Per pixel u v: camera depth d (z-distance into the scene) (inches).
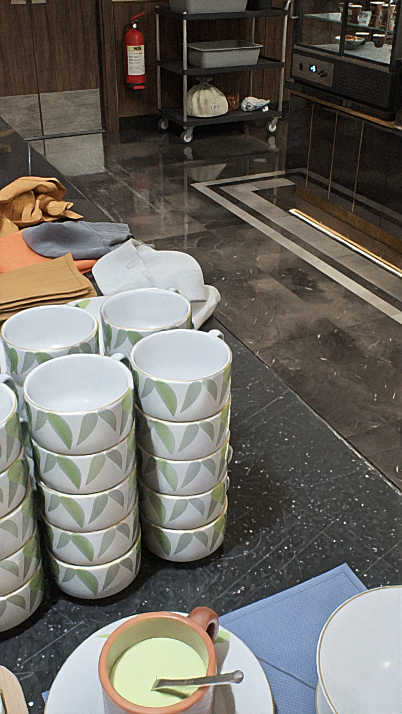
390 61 127.73
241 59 206.53
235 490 30.89
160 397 22.91
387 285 128.44
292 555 27.74
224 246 143.17
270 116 215.51
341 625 22.27
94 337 25.13
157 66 211.82
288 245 143.92
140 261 45.74
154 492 25.27
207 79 208.74
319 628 24.77
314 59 147.20
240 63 207.14
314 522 29.28
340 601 25.73
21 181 57.67
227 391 23.91
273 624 24.88
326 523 29.24
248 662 22.84
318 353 107.94
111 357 23.92
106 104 215.76
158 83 214.24
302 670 23.38
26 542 23.17
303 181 161.74
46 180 59.89
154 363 25.37
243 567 27.20
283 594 25.98
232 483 31.27
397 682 22.35
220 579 26.70
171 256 45.57
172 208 161.83
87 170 185.86
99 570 24.46
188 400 22.86
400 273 132.90
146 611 25.43
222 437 24.61
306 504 30.18
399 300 123.37
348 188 147.58
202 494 25.22
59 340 27.29
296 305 121.40
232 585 26.46
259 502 30.26
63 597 25.92
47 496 23.11
